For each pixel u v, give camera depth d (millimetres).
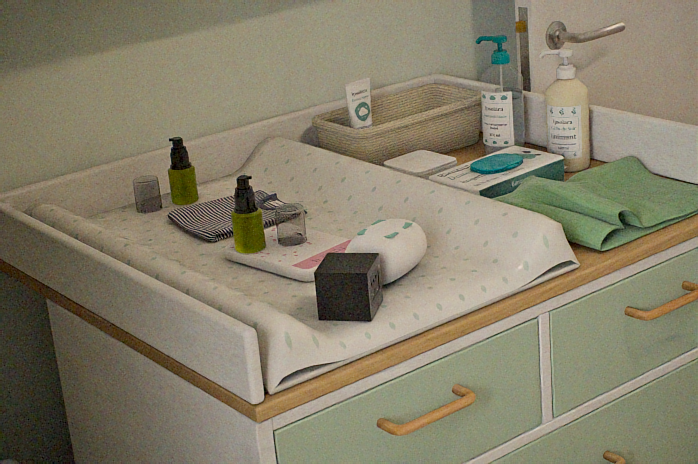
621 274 1818
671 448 1982
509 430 1749
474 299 1670
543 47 2379
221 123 2244
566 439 1826
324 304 1600
